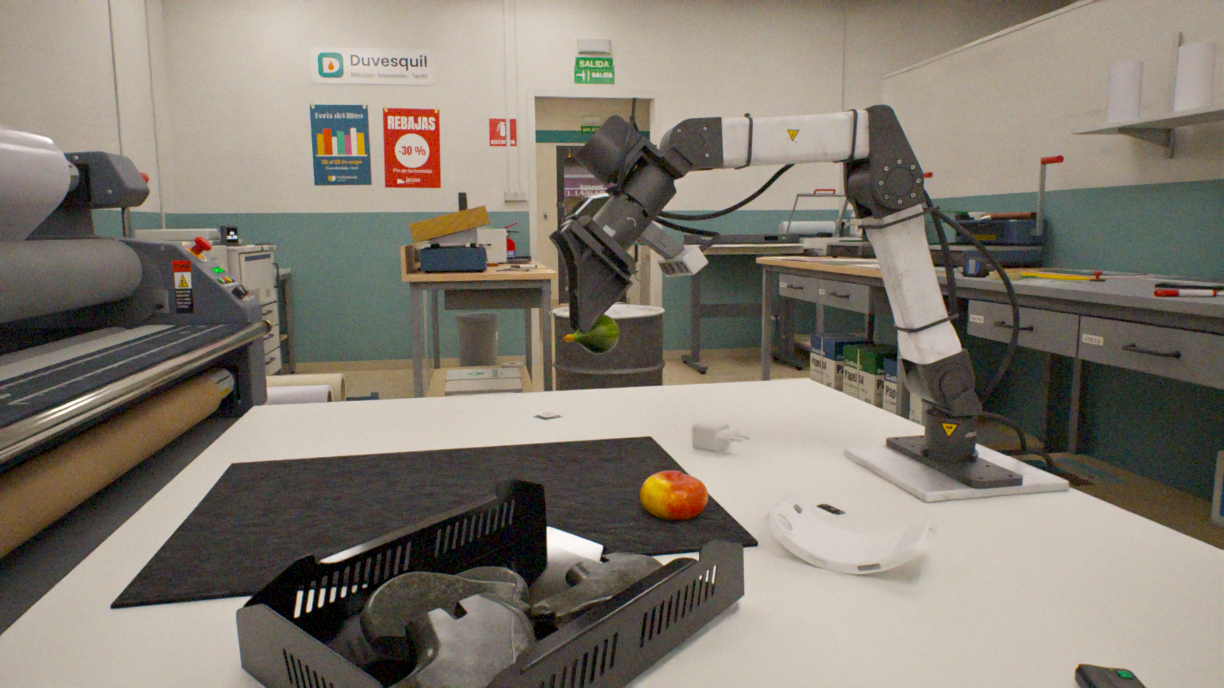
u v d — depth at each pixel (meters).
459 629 0.526
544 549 0.755
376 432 1.245
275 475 1.016
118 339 1.434
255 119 5.665
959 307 3.335
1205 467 2.546
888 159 0.912
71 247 1.384
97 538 1.046
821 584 0.701
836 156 0.927
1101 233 2.950
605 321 0.907
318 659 0.484
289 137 5.717
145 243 1.651
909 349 0.986
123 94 4.843
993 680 0.549
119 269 1.513
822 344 4.323
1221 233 2.468
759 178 6.316
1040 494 0.929
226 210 5.710
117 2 4.792
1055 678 0.551
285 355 5.903
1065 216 3.130
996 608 0.653
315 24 5.650
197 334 1.502
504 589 0.591
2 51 3.603
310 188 5.784
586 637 0.500
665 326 6.345
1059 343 2.210
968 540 0.795
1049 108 3.199
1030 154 3.318
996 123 3.530
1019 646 0.594
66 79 4.167
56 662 0.583
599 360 3.048
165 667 0.575
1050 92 3.191
